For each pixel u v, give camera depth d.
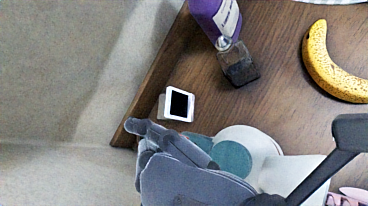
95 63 0.406
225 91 0.455
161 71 0.509
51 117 0.386
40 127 0.379
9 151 0.327
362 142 0.102
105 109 0.473
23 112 0.346
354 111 0.334
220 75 0.470
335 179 0.327
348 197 0.287
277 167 0.243
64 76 0.372
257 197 0.141
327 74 0.333
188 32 0.522
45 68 0.342
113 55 0.427
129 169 0.474
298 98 0.380
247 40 0.457
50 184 0.304
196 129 0.469
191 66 0.517
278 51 0.417
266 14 0.448
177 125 0.497
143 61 0.495
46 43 0.328
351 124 0.104
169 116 0.424
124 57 0.450
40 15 0.306
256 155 0.259
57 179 0.322
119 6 0.392
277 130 0.385
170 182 0.165
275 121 0.390
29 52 0.316
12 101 0.327
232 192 0.148
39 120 0.372
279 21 0.430
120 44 0.429
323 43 0.353
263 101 0.410
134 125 0.215
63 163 0.369
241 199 0.145
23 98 0.337
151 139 0.203
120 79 0.467
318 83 0.351
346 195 0.312
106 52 0.413
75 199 0.302
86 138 0.469
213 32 0.412
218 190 0.150
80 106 0.422
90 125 0.461
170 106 0.429
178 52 0.526
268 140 0.279
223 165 0.245
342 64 0.357
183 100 0.460
